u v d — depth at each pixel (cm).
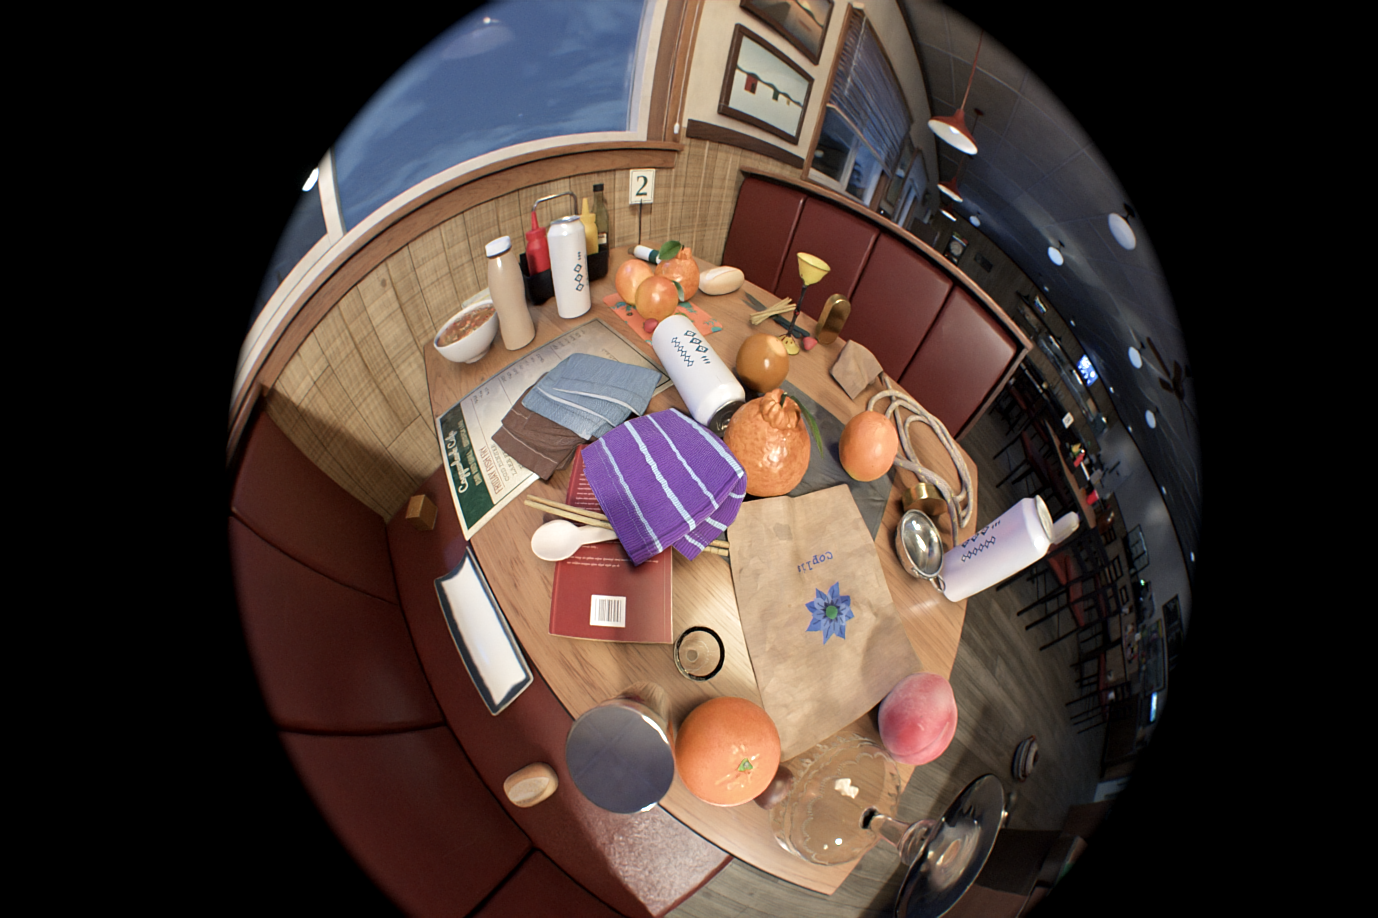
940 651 24.9
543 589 22.6
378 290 19.1
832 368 43.9
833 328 47.9
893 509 33.9
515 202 34.8
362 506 32.3
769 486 26.3
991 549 21.3
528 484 26.9
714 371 30.0
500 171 25.7
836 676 22.7
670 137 46.1
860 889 37.6
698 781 12.6
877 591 27.7
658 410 35.0
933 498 30.1
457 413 29.5
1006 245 319.9
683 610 24.3
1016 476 191.7
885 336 77.2
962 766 65.3
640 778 7.4
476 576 43.9
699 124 46.7
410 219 16.4
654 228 70.5
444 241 27.3
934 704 15.3
